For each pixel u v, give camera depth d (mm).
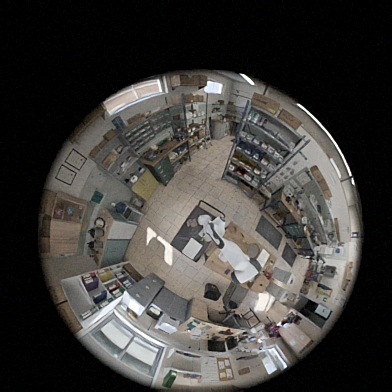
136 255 1897
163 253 1906
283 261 1860
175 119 808
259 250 1049
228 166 1528
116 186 1114
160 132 915
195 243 1080
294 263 1840
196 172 2085
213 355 548
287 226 1537
